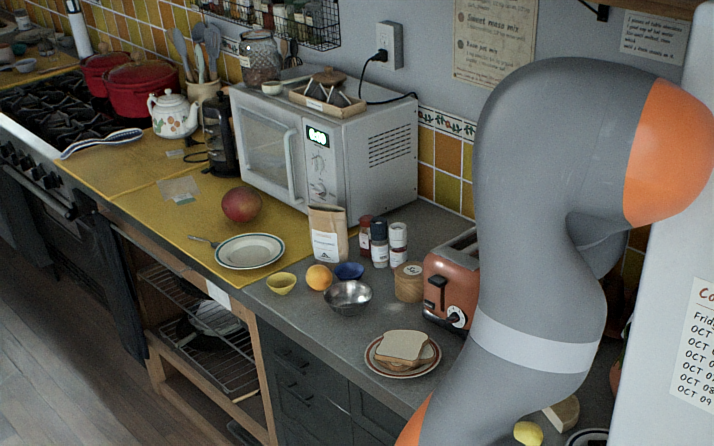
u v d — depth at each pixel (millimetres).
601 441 1507
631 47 1635
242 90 2257
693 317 922
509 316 777
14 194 3588
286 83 2226
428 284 1782
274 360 2141
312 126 2060
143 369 3341
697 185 712
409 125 2169
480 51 1943
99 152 2742
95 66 3075
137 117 2945
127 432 3040
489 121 726
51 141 2948
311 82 2147
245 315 2148
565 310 764
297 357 2019
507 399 813
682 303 926
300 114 2090
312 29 2290
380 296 1972
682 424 1014
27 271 4026
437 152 2222
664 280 931
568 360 785
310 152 2121
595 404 1620
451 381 859
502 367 796
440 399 872
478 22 1906
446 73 2069
